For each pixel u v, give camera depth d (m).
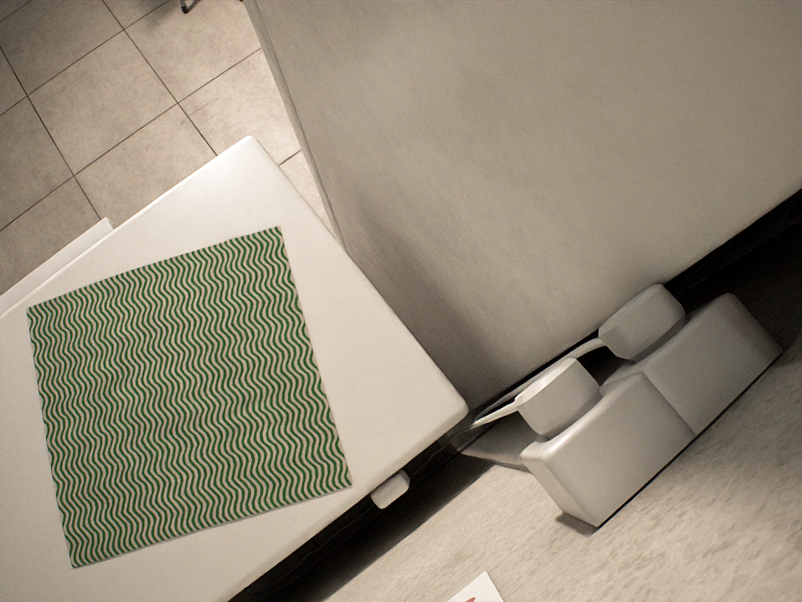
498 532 0.388
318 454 0.712
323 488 0.701
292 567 1.456
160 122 1.818
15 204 1.756
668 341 0.282
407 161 0.553
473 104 0.357
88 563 0.679
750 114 0.183
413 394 0.730
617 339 0.306
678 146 0.224
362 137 0.636
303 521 0.692
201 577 0.675
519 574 0.275
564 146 0.299
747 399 0.255
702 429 0.262
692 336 0.274
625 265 0.324
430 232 0.653
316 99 0.703
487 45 0.297
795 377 0.232
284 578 1.449
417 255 0.794
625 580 0.187
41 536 0.690
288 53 0.671
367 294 0.766
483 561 0.346
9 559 0.682
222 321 0.760
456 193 0.493
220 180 0.817
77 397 0.736
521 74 0.288
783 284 0.403
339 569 0.927
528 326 0.564
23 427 0.728
